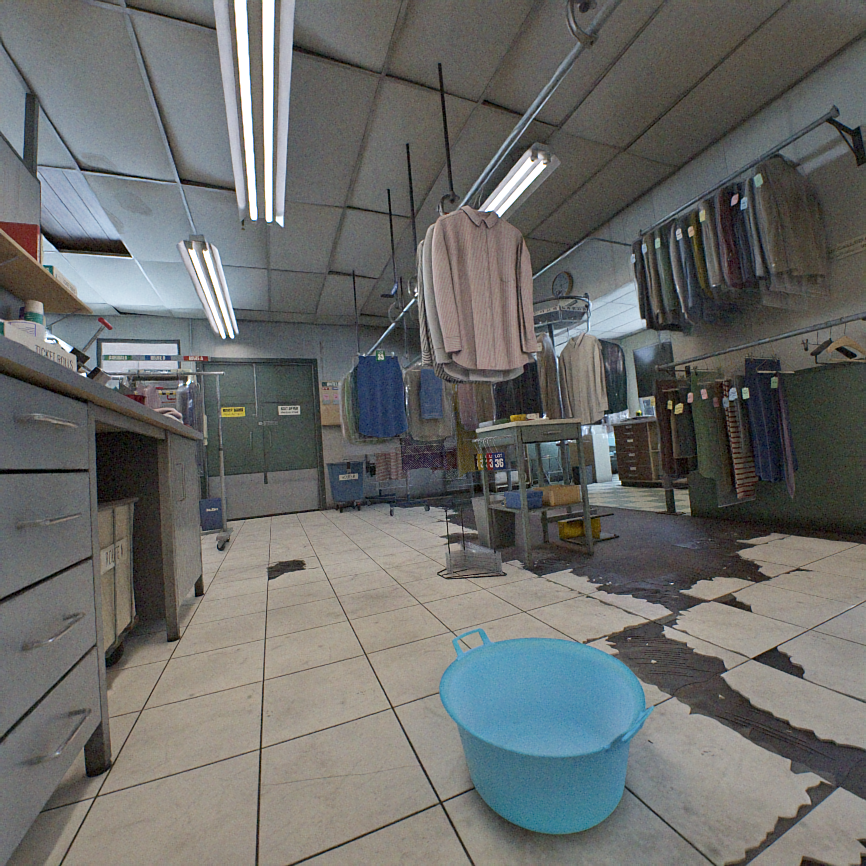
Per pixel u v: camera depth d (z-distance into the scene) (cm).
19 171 184.8
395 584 207.5
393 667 124.2
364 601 185.7
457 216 173.6
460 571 221.7
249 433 549.7
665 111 249.4
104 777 84.3
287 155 261.2
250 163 229.1
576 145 274.5
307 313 546.9
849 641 113.2
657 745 82.3
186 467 192.3
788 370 248.5
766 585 161.7
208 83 206.3
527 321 181.7
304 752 89.2
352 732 95.0
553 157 264.2
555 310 328.4
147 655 144.1
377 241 378.0
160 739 96.4
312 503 567.1
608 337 799.5
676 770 75.3
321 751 89.2
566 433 231.9
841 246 219.6
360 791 77.1
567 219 363.0
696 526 279.0
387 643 141.0
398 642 141.2
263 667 130.3
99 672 87.2
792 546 210.6
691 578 180.2
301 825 70.2
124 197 284.6
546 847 62.7
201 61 194.4
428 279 171.5
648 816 66.3
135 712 108.5
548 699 92.9
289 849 65.6
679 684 103.3
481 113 242.9
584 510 234.1
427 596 185.8
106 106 210.6
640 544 245.0
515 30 193.6
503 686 94.1
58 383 75.1
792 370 246.5
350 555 280.5
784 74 224.2
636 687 74.6
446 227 171.4
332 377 592.1
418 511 479.8
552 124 256.1
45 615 68.5
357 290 483.8
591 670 87.9
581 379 325.7
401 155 269.8
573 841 63.2
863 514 217.8
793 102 234.8
